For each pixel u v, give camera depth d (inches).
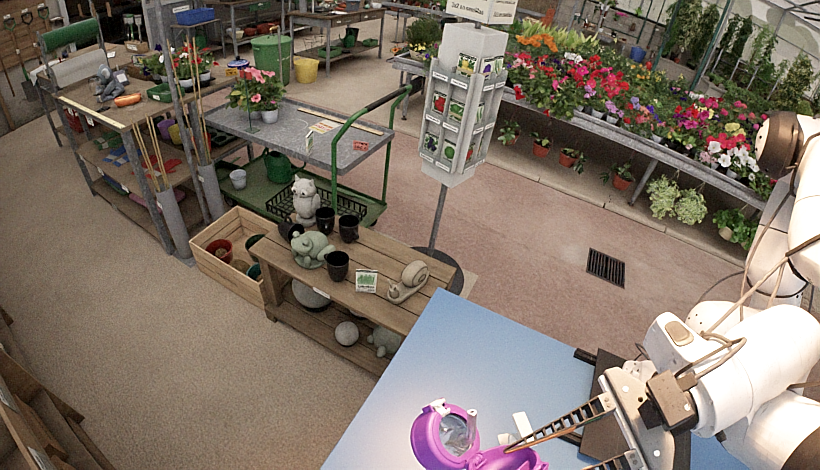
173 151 82.82
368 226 84.97
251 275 72.55
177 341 63.51
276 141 71.24
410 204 103.18
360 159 67.94
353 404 59.94
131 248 78.98
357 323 68.27
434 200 105.87
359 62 201.11
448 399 29.45
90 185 89.19
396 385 29.97
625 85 115.54
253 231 83.66
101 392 52.79
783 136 13.39
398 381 30.27
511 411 29.00
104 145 82.63
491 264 89.02
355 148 71.20
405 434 26.87
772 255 16.46
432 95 54.62
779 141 13.63
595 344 73.84
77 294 66.65
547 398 30.09
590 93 105.13
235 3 173.52
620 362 32.16
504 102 176.66
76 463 34.15
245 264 74.36
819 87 188.79
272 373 62.13
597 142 156.76
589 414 12.43
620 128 104.37
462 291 81.68
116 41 209.67
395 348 63.30
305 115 81.40
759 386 9.47
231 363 62.24
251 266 72.22
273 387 60.19
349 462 24.75
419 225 96.87
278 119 78.85
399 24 308.81
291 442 53.58
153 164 77.65
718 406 9.60
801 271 11.16
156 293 70.76
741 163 88.85
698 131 99.54
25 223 79.59
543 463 11.34
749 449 9.90
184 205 86.96
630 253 98.72
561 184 121.26
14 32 100.56
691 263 99.08
